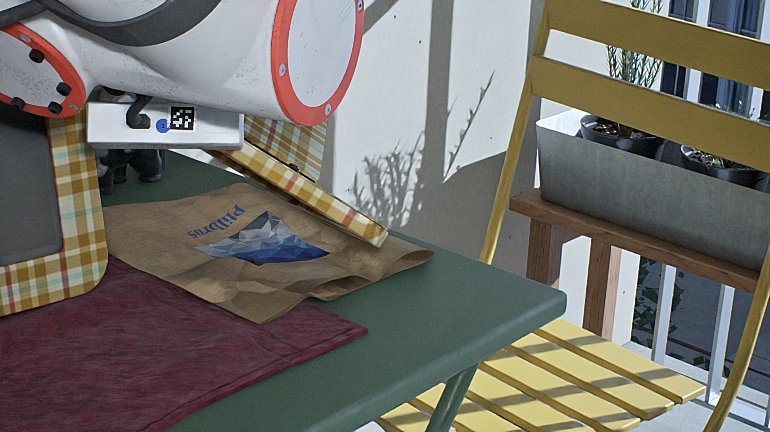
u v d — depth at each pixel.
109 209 1.208
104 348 0.993
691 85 2.149
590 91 1.633
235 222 1.206
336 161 1.866
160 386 0.942
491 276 1.149
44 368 0.962
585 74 1.633
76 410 0.912
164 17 0.527
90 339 1.005
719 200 1.911
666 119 1.559
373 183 1.937
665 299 2.285
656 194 1.981
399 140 1.954
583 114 2.194
